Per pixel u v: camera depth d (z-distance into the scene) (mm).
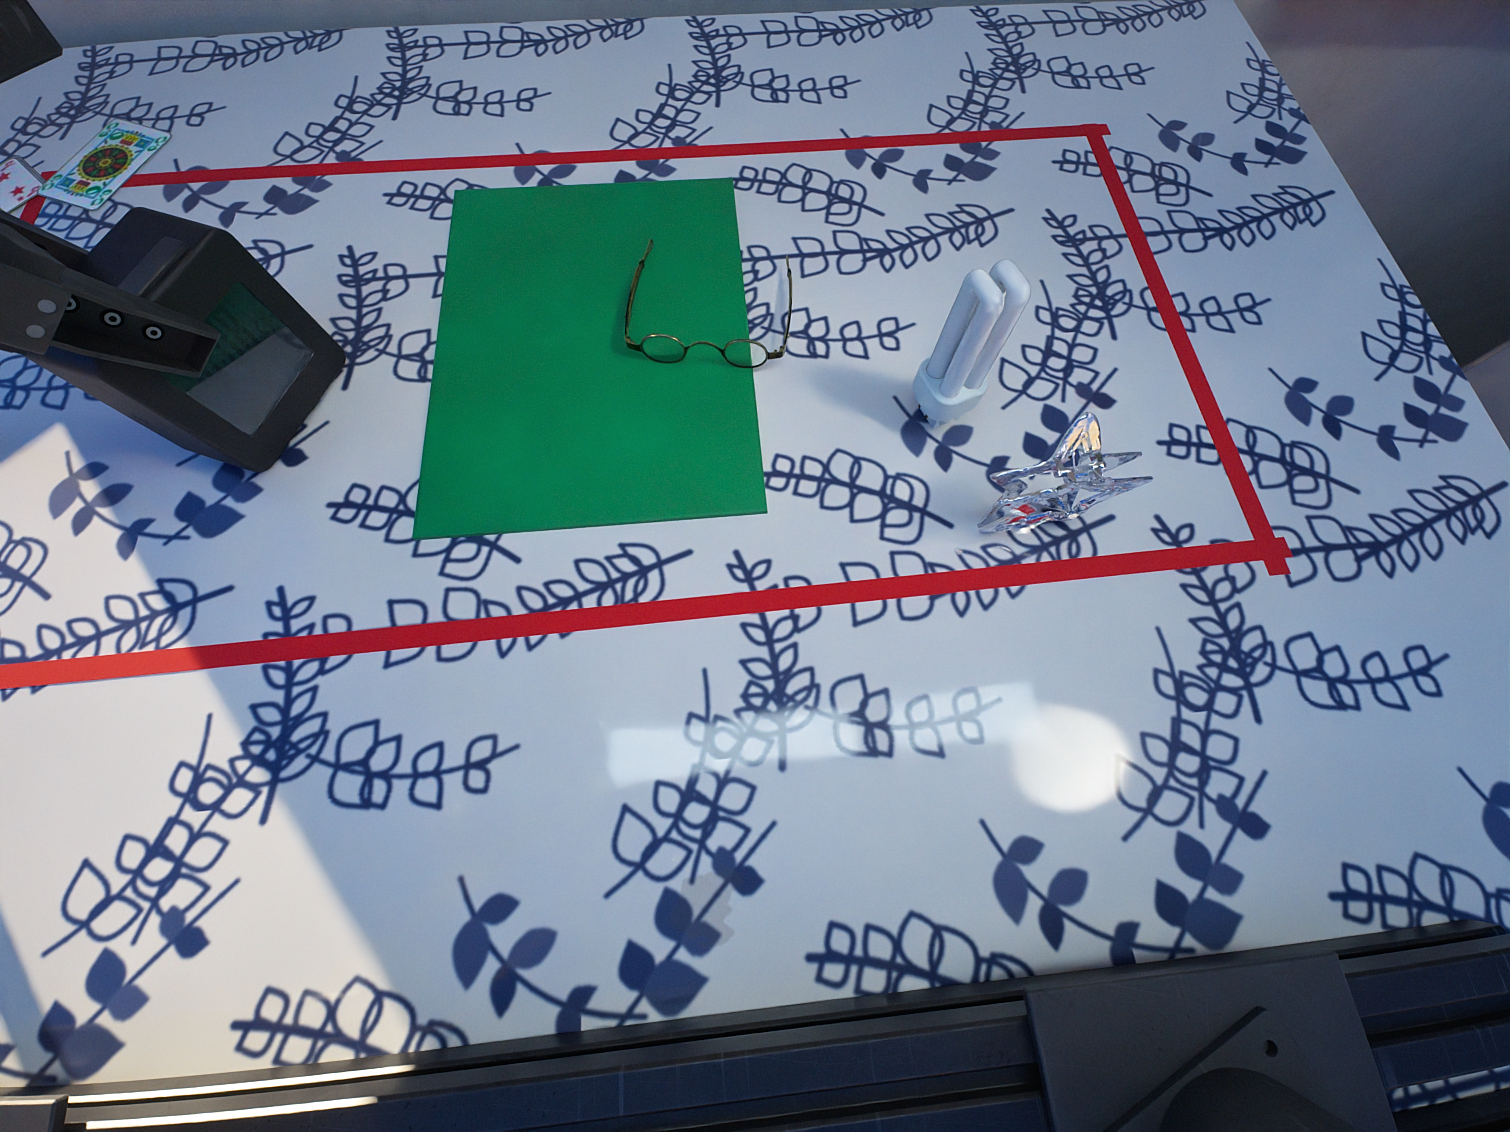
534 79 457
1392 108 667
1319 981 216
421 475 330
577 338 366
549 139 434
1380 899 268
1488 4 568
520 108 445
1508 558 329
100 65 456
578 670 297
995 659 304
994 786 282
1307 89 639
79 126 431
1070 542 328
